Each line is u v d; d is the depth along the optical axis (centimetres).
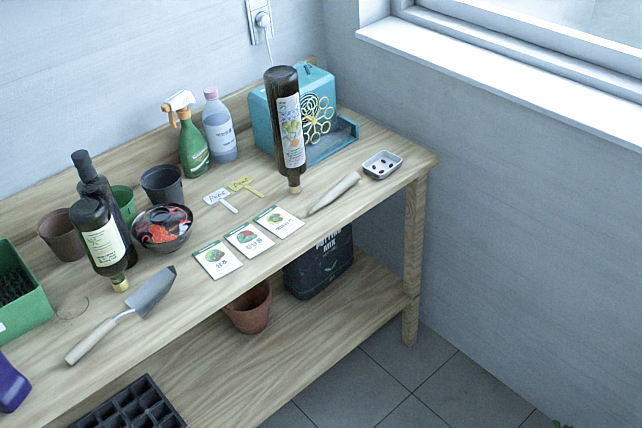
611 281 133.7
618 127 115.0
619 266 129.9
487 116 138.1
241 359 169.7
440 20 152.6
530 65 135.9
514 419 178.3
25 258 131.0
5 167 126.6
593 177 123.8
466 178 154.1
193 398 161.3
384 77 159.5
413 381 190.6
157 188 141.2
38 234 123.2
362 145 154.3
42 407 102.1
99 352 110.1
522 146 134.4
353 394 188.7
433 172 163.3
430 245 181.6
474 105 139.5
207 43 145.6
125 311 113.7
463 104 142.1
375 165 146.7
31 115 125.0
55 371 107.6
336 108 157.7
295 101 122.8
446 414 181.2
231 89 157.3
